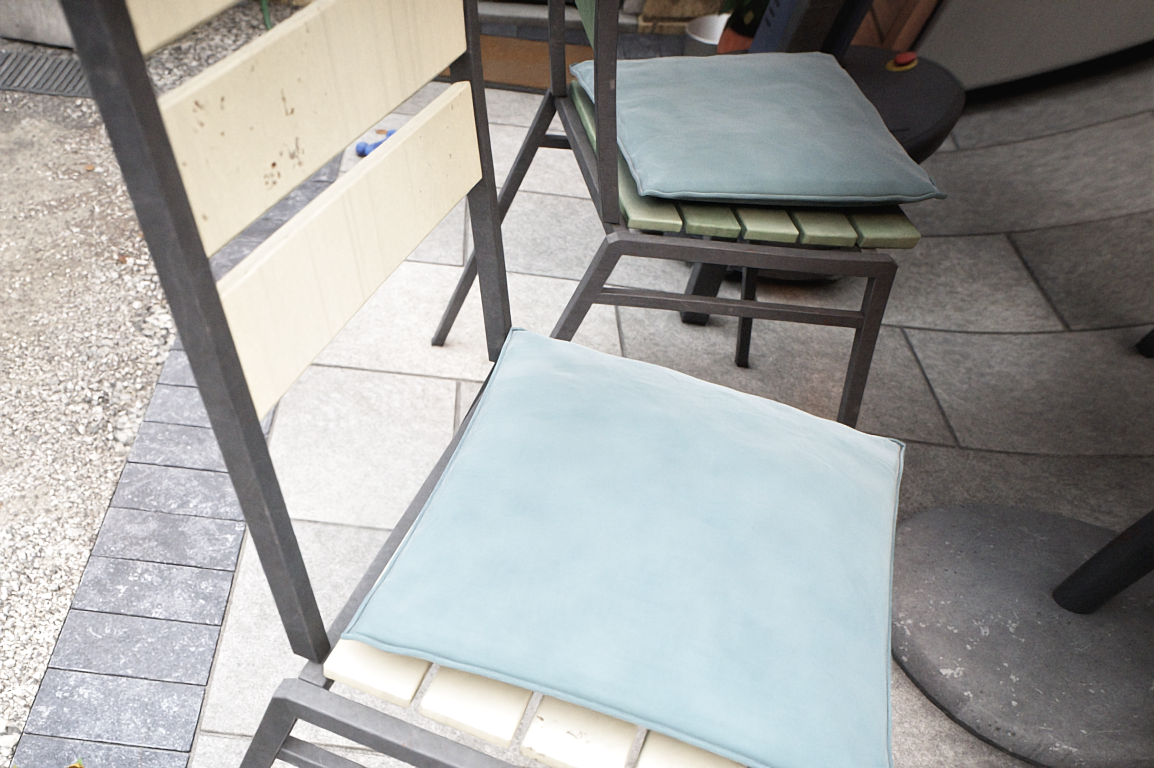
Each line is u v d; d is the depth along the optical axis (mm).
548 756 575
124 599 1242
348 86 521
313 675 619
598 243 1892
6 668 1167
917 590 1248
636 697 556
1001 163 2168
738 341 1609
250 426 500
